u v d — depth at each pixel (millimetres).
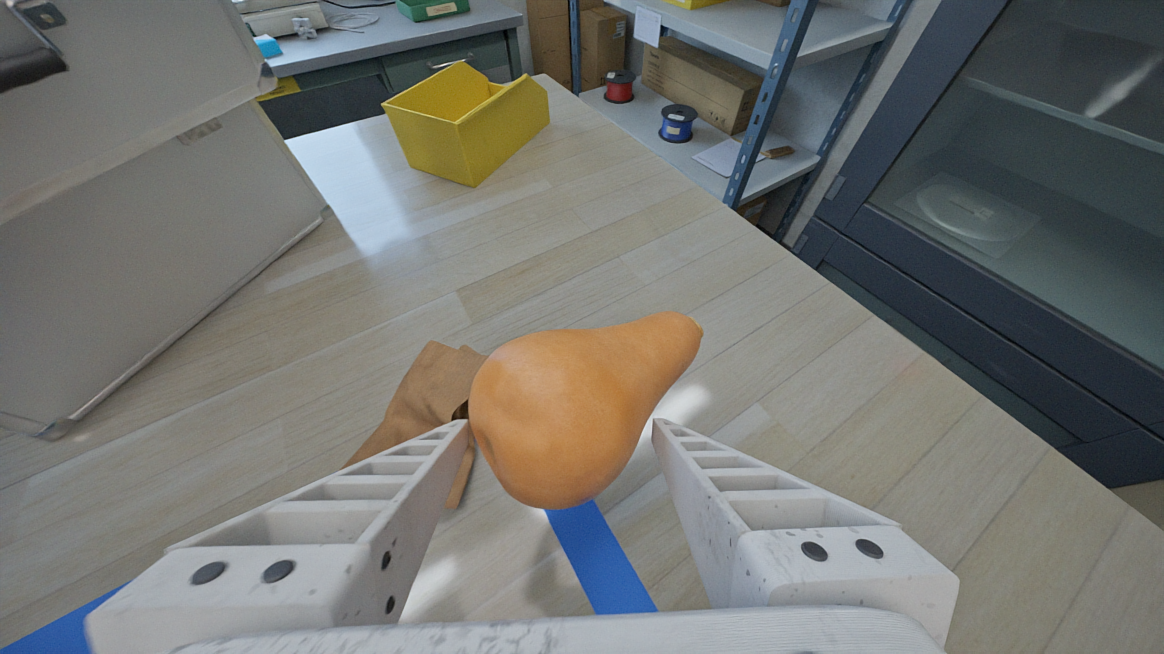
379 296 390
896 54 945
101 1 224
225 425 306
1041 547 253
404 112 455
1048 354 543
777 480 99
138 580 59
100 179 281
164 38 256
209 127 331
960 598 236
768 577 64
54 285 274
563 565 248
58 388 291
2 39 197
